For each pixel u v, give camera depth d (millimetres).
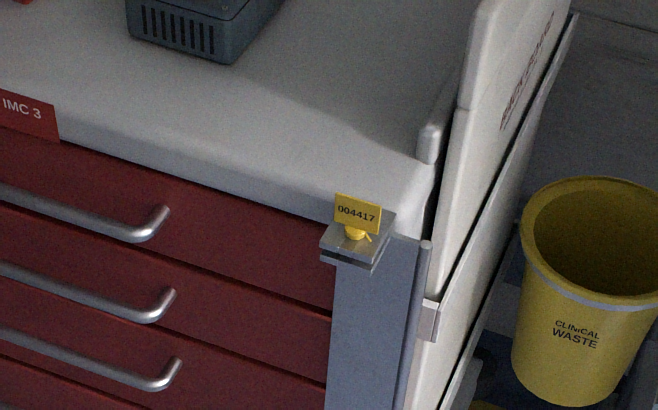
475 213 902
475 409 1816
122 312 861
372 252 692
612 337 1187
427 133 729
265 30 838
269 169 737
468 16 868
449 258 835
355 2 871
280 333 868
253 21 806
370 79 806
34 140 810
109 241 871
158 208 804
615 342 1197
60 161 816
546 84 1028
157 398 1012
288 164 738
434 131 728
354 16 858
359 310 788
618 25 1317
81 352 1004
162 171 777
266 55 817
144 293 898
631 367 1604
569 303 1158
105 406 1060
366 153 750
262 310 855
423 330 852
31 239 903
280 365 899
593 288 1338
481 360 1622
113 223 790
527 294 1223
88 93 774
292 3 865
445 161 750
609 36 1332
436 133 728
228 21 768
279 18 850
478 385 1607
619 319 1159
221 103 776
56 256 907
